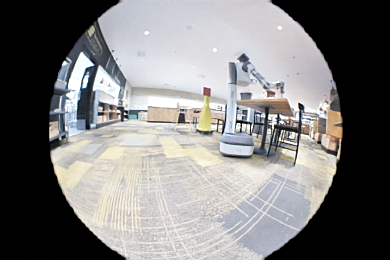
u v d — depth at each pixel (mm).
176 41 2124
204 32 1678
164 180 564
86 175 270
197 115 6002
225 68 3824
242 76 945
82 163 342
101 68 1573
